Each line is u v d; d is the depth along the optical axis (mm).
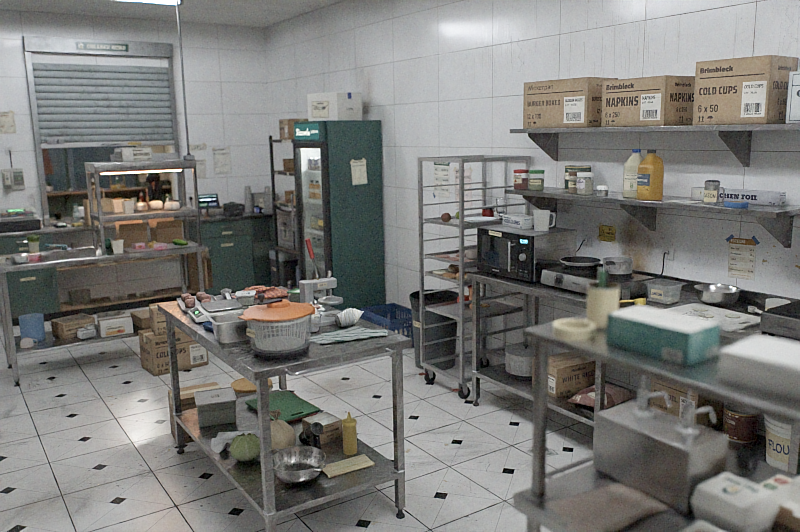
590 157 4409
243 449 3396
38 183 7163
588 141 4407
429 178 5853
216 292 7739
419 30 5724
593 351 1584
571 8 4393
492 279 4365
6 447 4224
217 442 3659
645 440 1820
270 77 8226
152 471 3888
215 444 3646
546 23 4580
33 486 3745
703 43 3691
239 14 7286
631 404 2008
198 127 7963
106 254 5508
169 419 4597
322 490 3161
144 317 5831
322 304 3489
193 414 4048
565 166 4366
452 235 5685
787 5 3317
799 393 1277
